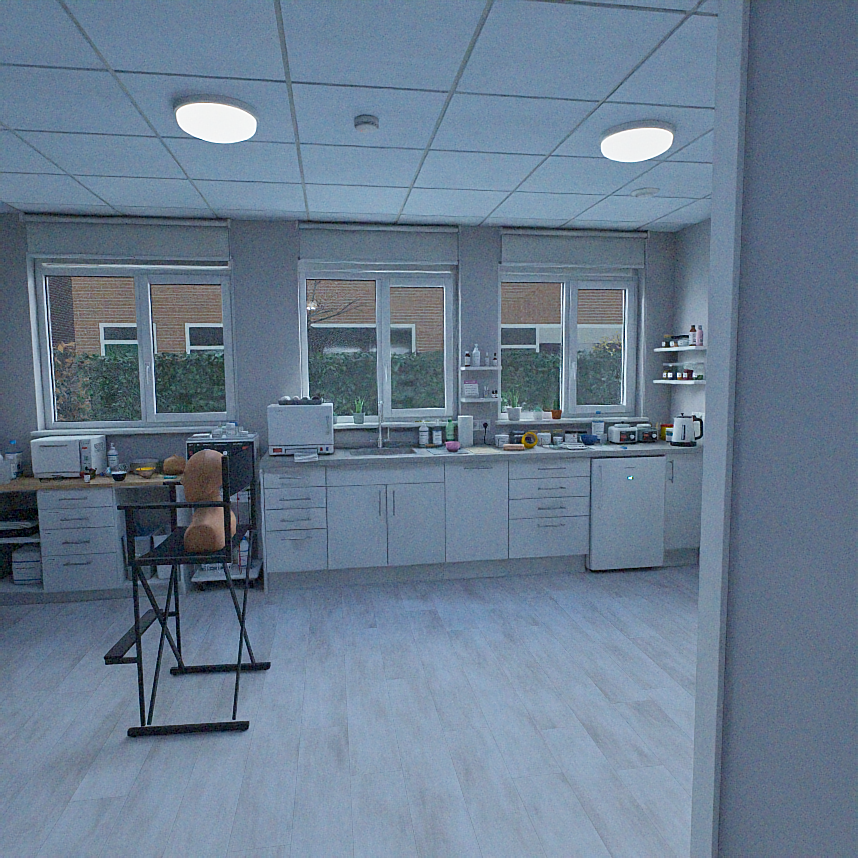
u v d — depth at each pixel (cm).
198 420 450.0
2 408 421.0
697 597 394.1
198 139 285.1
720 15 104.8
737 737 107.3
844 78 81.9
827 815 87.8
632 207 411.3
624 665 304.2
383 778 221.3
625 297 496.8
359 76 226.0
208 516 258.1
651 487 437.6
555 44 205.0
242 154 304.8
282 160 314.0
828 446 86.0
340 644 330.9
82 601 397.7
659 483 438.3
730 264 103.9
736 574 106.5
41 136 279.4
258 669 303.8
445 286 469.4
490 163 321.6
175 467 412.7
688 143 298.5
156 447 439.2
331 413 418.6
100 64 215.2
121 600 398.7
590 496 437.8
